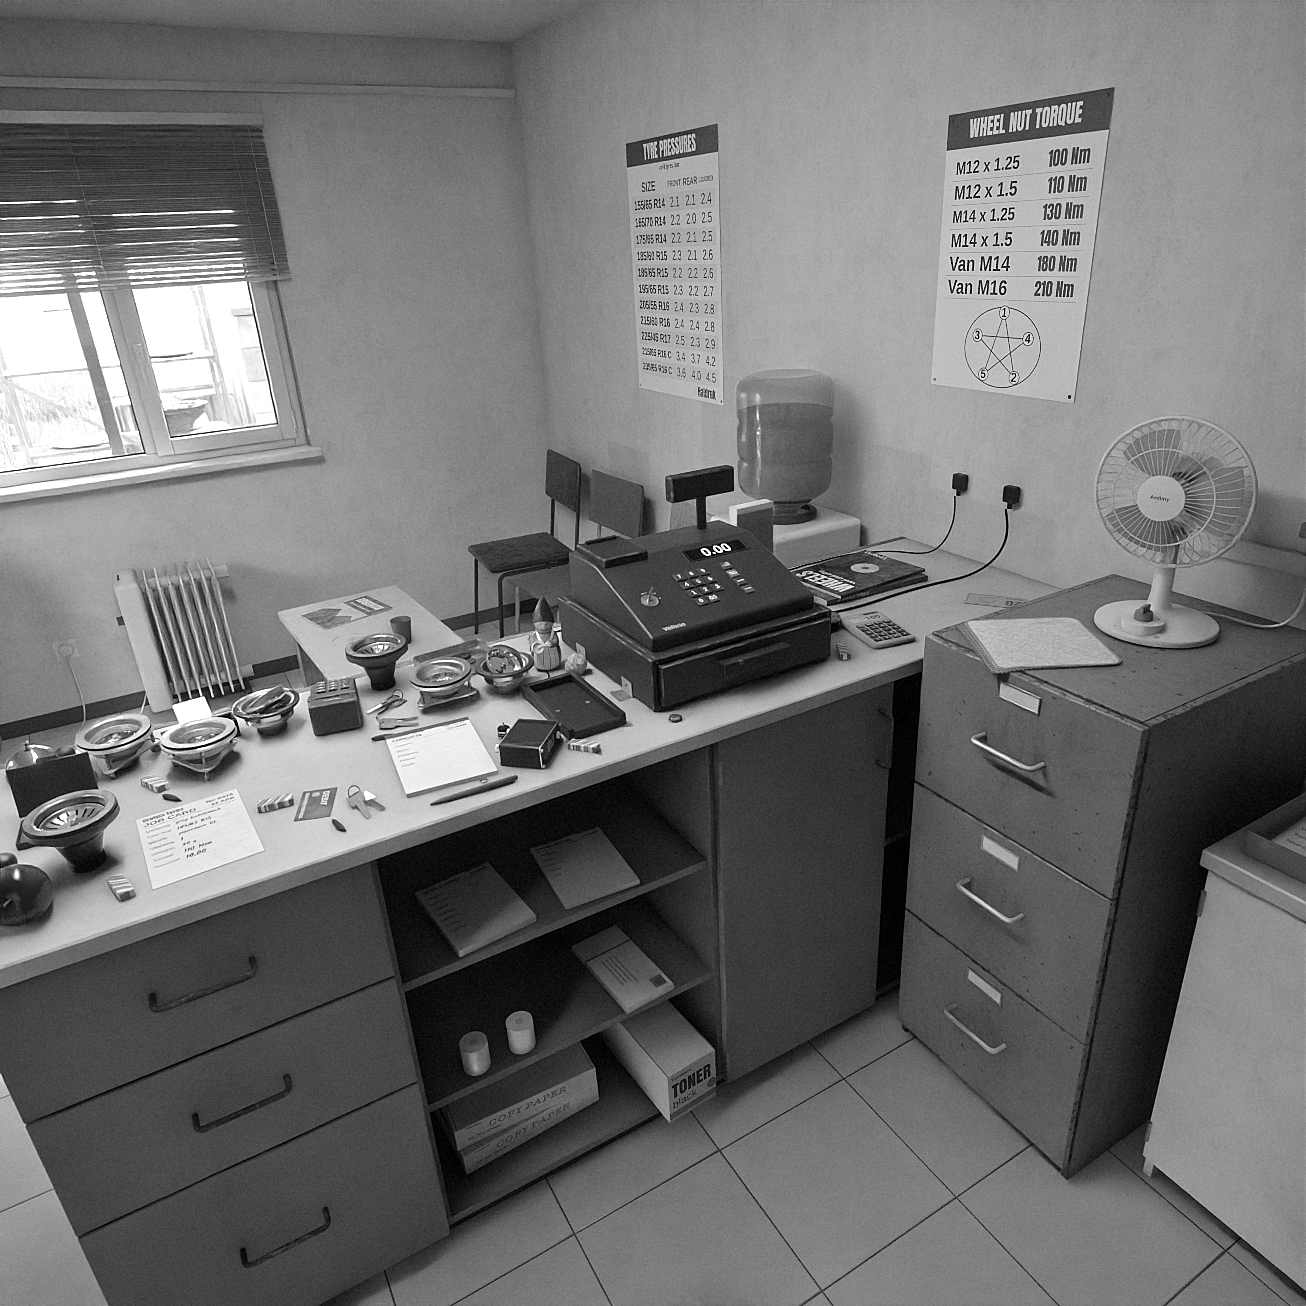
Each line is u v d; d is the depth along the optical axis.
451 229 3.999
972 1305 1.635
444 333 4.127
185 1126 1.379
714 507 3.384
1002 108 1.988
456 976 1.932
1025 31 1.903
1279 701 1.613
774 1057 2.063
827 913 1.988
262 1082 1.420
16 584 3.623
